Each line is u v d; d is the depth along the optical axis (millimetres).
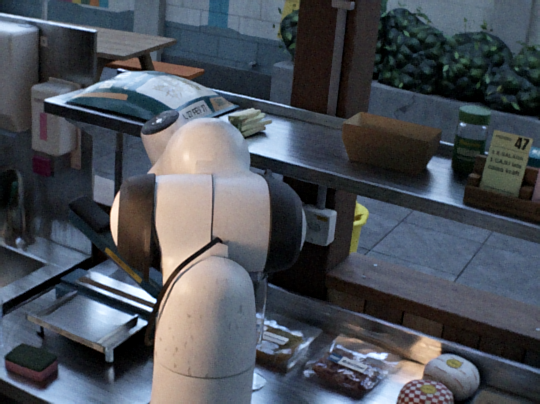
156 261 892
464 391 1679
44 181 2248
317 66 1809
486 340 1808
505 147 1417
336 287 1939
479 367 1760
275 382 1721
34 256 2207
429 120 5828
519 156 1405
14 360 1652
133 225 888
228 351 849
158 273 1823
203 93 1805
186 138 975
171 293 854
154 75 1810
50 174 2102
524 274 4374
